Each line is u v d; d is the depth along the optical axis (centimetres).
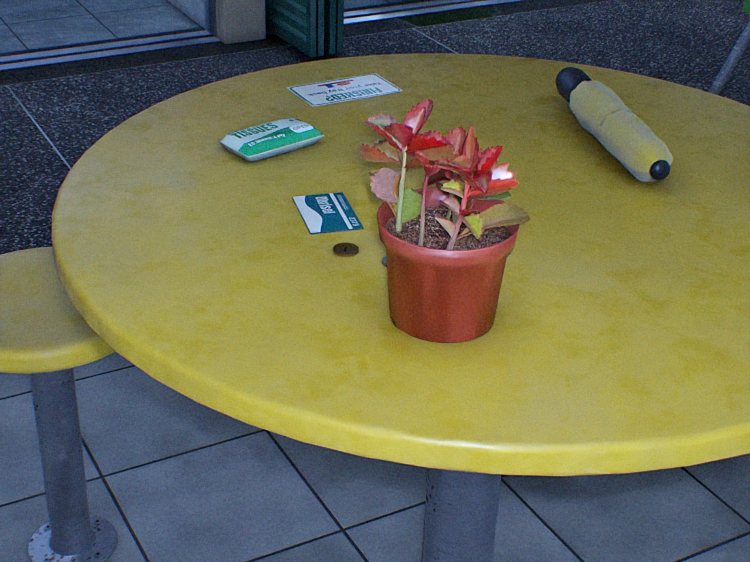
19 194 295.6
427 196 104.6
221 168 130.0
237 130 134.5
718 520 196.2
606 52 404.7
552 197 126.0
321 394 93.3
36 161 313.2
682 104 151.2
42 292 166.2
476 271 96.9
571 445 88.6
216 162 131.4
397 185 100.4
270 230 117.5
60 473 176.4
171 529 190.5
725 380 96.6
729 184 130.2
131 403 220.0
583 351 99.8
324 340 100.1
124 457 206.1
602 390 94.9
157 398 221.7
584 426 90.6
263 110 145.3
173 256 112.2
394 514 195.2
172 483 200.4
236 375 95.2
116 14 426.1
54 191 297.7
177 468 203.9
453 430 89.7
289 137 133.6
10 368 153.1
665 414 92.3
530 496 200.1
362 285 108.5
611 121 134.0
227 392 93.9
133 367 230.4
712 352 100.2
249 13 398.9
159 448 208.6
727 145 139.8
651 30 427.7
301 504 196.7
